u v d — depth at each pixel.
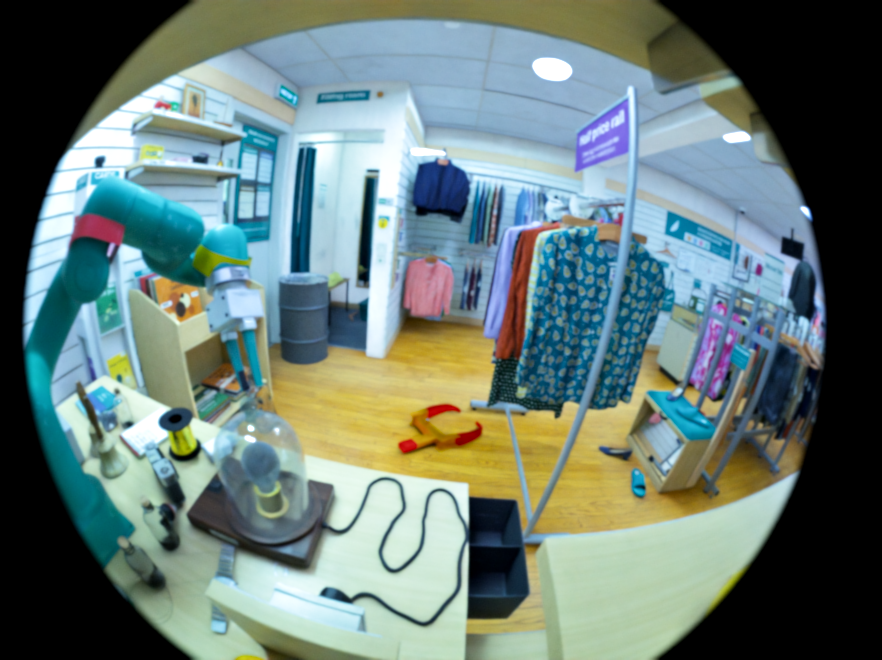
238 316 0.400
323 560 0.351
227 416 1.618
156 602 0.175
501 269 1.681
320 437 1.847
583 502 1.465
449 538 0.419
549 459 1.839
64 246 0.638
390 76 2.148
